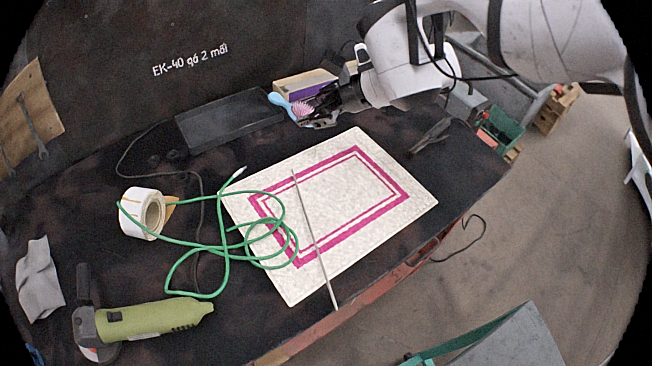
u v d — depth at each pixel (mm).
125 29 570
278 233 605
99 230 559
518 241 1593
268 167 719
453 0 275
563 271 1466
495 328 503
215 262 554
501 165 812
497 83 1991
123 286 493
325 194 678
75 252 514
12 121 435
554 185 1951
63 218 559
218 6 691
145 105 766
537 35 199
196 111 805
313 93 913
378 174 731
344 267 571
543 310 1304
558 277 1439
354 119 865
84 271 423
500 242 1581
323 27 956
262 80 977
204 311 459
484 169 791
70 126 629
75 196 604
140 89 720
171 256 549
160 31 641
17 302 376
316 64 1068
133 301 478
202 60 786
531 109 1949
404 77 400
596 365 980
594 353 1057
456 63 438
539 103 2045
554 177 2012
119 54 607
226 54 821
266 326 489
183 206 626
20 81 394
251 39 834
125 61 632
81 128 660
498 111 1957
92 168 665
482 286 1399
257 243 586
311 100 656
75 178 638
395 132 846
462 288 1389
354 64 1028
